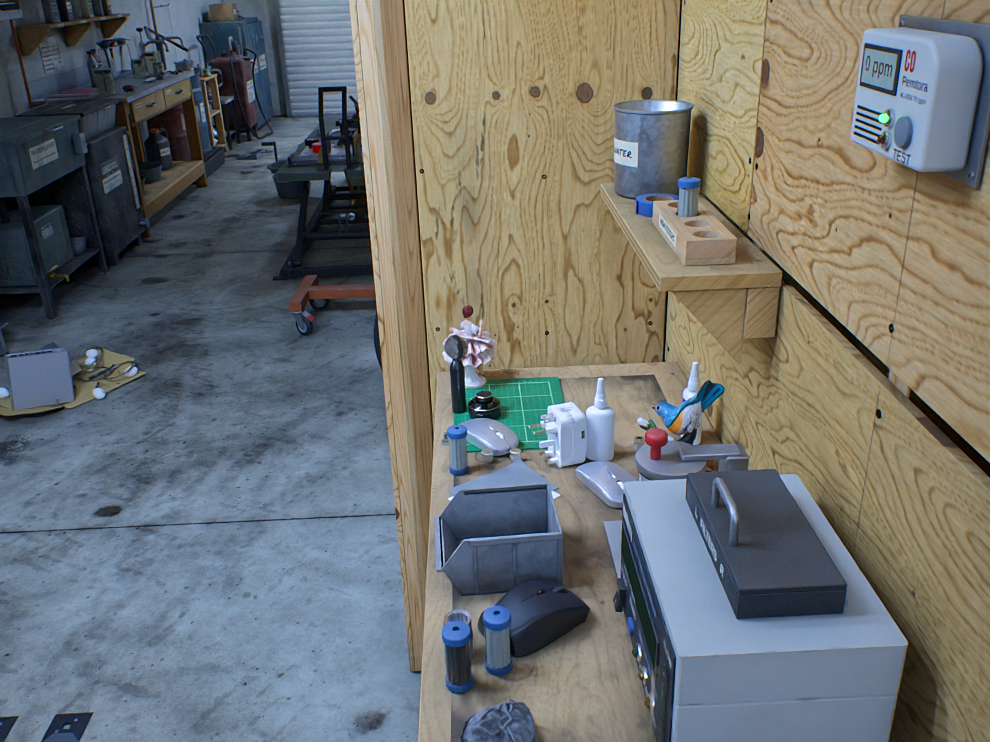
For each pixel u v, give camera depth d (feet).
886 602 2.594
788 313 3.300
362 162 13.040
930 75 1.975
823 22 2.859
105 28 22.156
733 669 2.289
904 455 2.444
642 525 2.794
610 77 4.822
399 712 6.882
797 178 3.144
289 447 10.751
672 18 4.713
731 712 2.348
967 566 2.149
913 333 2.360
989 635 2.068
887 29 2.237
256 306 15.299
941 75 1.959
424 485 5.812
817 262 2.995
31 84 18.340
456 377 4.533
